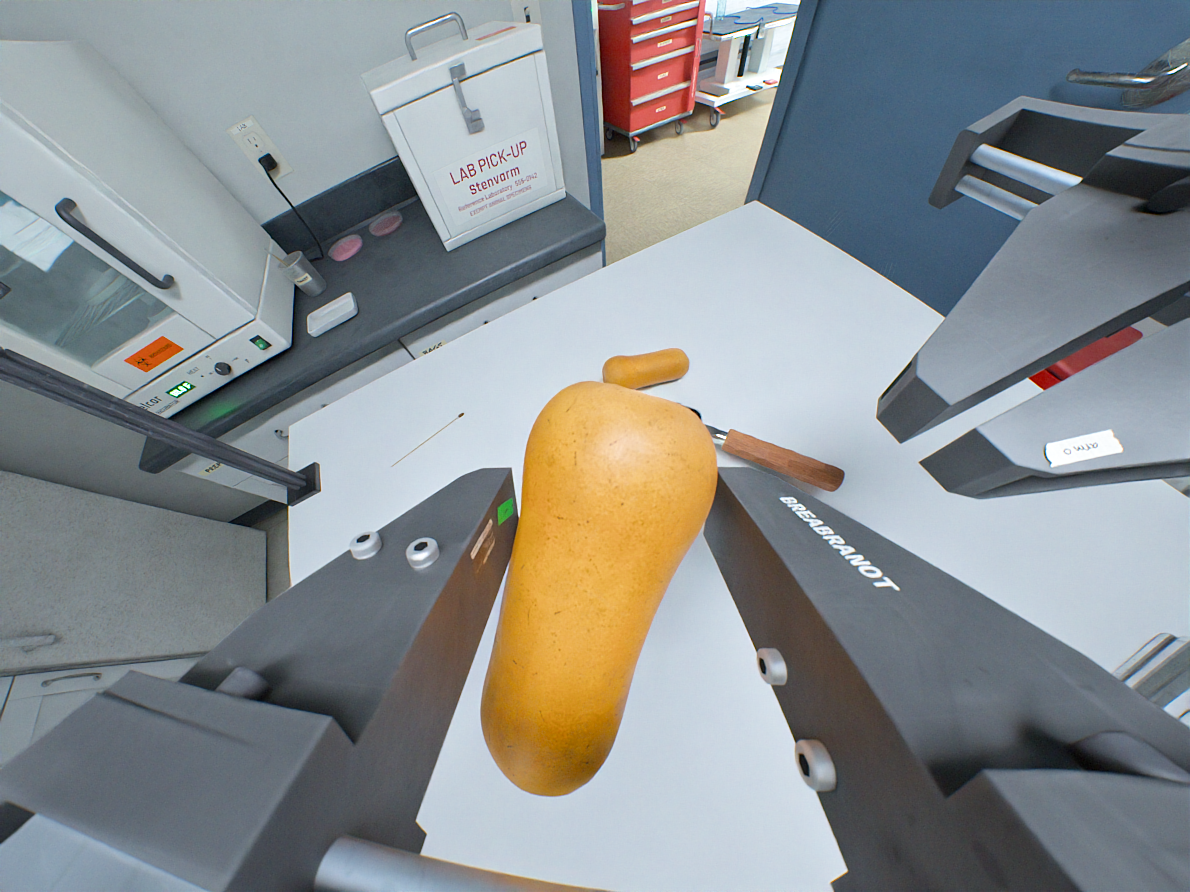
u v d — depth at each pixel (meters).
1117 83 0.450
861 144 0.901
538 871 0.261
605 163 2.552
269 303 0.576
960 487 0.069
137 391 0.512
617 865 0.254
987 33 0.565
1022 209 0.078
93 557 0.826
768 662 0.052
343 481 0.502
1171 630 0.236
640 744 0.293
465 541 0.065
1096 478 0.058
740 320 0.499
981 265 0.781
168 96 0.490
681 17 1.905
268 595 1.357
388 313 0.591
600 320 0.554
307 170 0.677
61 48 0.332
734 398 0.440
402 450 0.507
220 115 0.544
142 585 0.915
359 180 0.724
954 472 0.069
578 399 0.077
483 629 0.071
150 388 0.518
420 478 0.477
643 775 0.282
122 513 0.947
